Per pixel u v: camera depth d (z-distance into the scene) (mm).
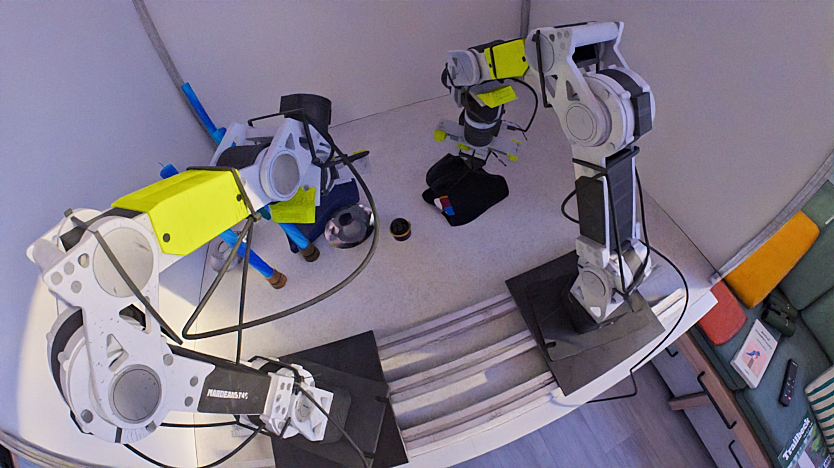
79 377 55
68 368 51
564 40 212
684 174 500
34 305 114
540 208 608
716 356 621
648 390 912
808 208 562
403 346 407
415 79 867
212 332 127
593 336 383
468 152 539
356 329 455
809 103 229
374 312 475
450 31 793
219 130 314
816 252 537
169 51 498
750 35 282
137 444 182
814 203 541
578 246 323
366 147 785
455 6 742
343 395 324
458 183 588
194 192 144
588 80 222
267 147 221
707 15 336
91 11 237
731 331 621
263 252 565
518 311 464
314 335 446
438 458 321
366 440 304
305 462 282
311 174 284
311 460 285
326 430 272
